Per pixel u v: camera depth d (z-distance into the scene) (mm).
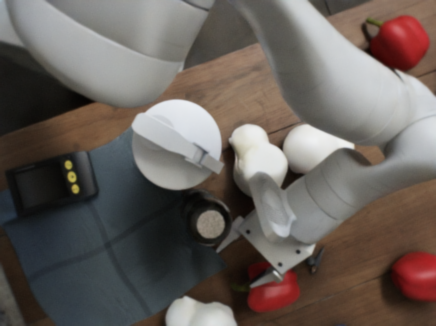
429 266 608
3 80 1478
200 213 443
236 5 226
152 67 192
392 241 669
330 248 661
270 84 646
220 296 650
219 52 1533
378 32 604
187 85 636
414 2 659
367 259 666
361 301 668
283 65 258
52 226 626
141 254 637
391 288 671
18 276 625
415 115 358
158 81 203
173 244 641
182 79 635
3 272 591
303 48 239
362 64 277
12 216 620
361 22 654
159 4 172
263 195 441
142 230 634
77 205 628
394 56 604
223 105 641
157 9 173
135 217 634
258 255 652
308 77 257
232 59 640
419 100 366
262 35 245
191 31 197
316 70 252
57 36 173
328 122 293
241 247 650
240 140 595
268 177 464
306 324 662
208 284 648
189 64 1526
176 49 197
